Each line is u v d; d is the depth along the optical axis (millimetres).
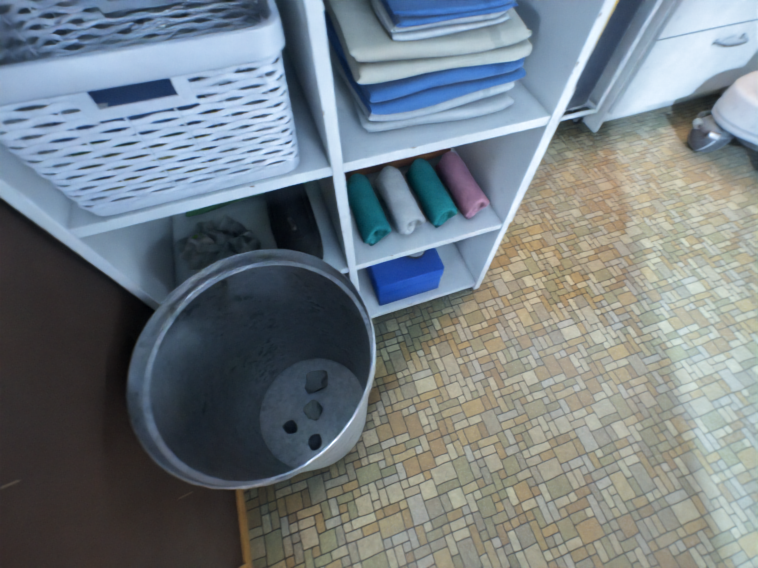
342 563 790
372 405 959
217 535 687
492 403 960
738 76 1492
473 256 1063
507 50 498
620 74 1329
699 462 890
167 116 393
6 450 344
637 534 816
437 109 552
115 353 543
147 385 529
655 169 1406
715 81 1470
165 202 499
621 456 896
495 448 905
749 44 1351
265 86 401
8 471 340
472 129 576
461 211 829
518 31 486
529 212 1294
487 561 791
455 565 788
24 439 364
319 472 879
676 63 1307
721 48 1320
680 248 1215
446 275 1114
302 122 585
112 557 430
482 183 886
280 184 530
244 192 520
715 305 1107
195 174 472
